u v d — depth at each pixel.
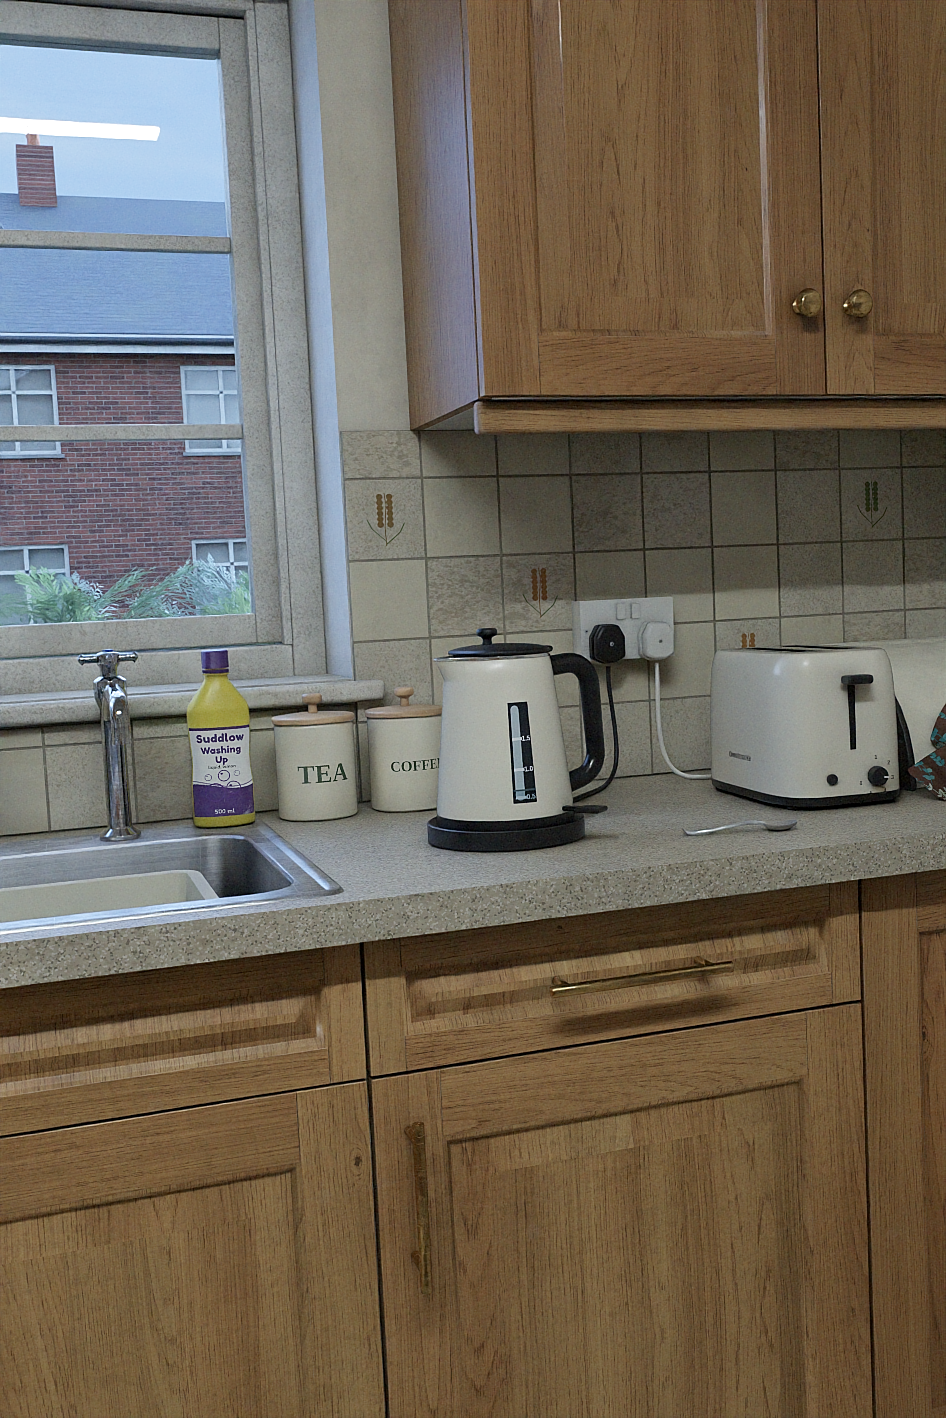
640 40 1.669
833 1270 1.557
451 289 1.719
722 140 1.711
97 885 1.635
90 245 1.979
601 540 2.032
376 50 1.892
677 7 1.681
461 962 1.397
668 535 2.065
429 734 1.838
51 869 1.657
